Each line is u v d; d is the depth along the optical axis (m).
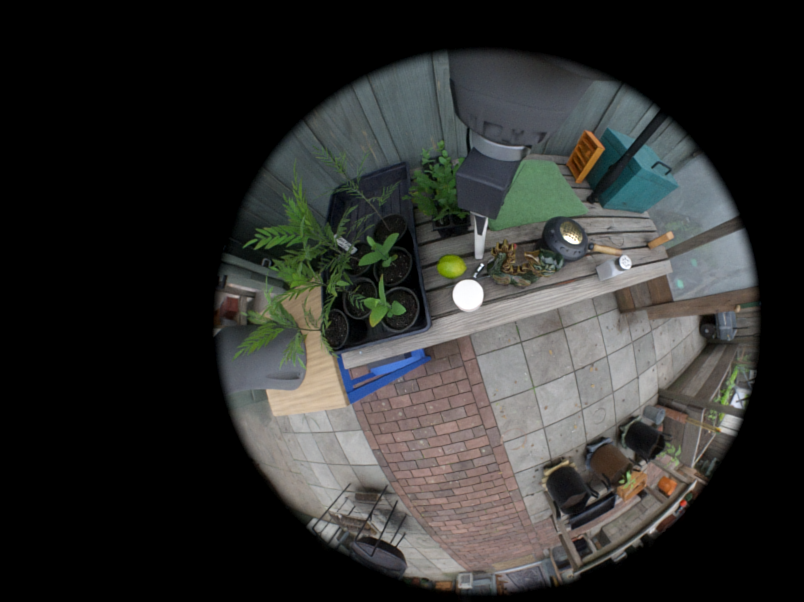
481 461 1.065
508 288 0.365
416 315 0.266
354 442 0.986
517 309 0.362
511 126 0.067
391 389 1.063
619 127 0.285
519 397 1.131
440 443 1.055
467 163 0.106
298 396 0.284
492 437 1.090
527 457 1.093
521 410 1.124
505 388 1.130
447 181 0.275
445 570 0.827
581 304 1.232
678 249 0.385
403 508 0.948
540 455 1.102
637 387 1.221
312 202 0.319
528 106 0.051
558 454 1.111
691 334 1.362
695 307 0.572
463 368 1.119
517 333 1.170
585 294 0.380
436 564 0.839
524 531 1.002
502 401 1.120
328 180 0.289
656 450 0.828
